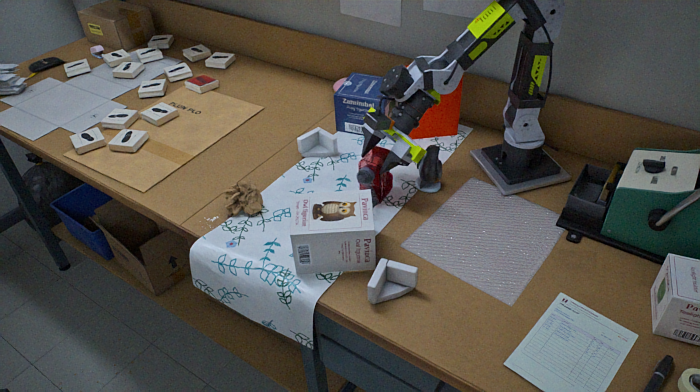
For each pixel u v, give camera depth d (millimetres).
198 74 1776
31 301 2150
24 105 1641
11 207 2500
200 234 1157
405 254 1090
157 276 1856
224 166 1355
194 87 1652
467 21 1355
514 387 850
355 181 1286
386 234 1139
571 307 970
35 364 1915
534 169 1253
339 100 1398
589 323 941
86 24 1972
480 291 1007
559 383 850
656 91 1184
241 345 1721
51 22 2372
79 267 2292
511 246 1097
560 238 1112
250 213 1181
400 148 1110
